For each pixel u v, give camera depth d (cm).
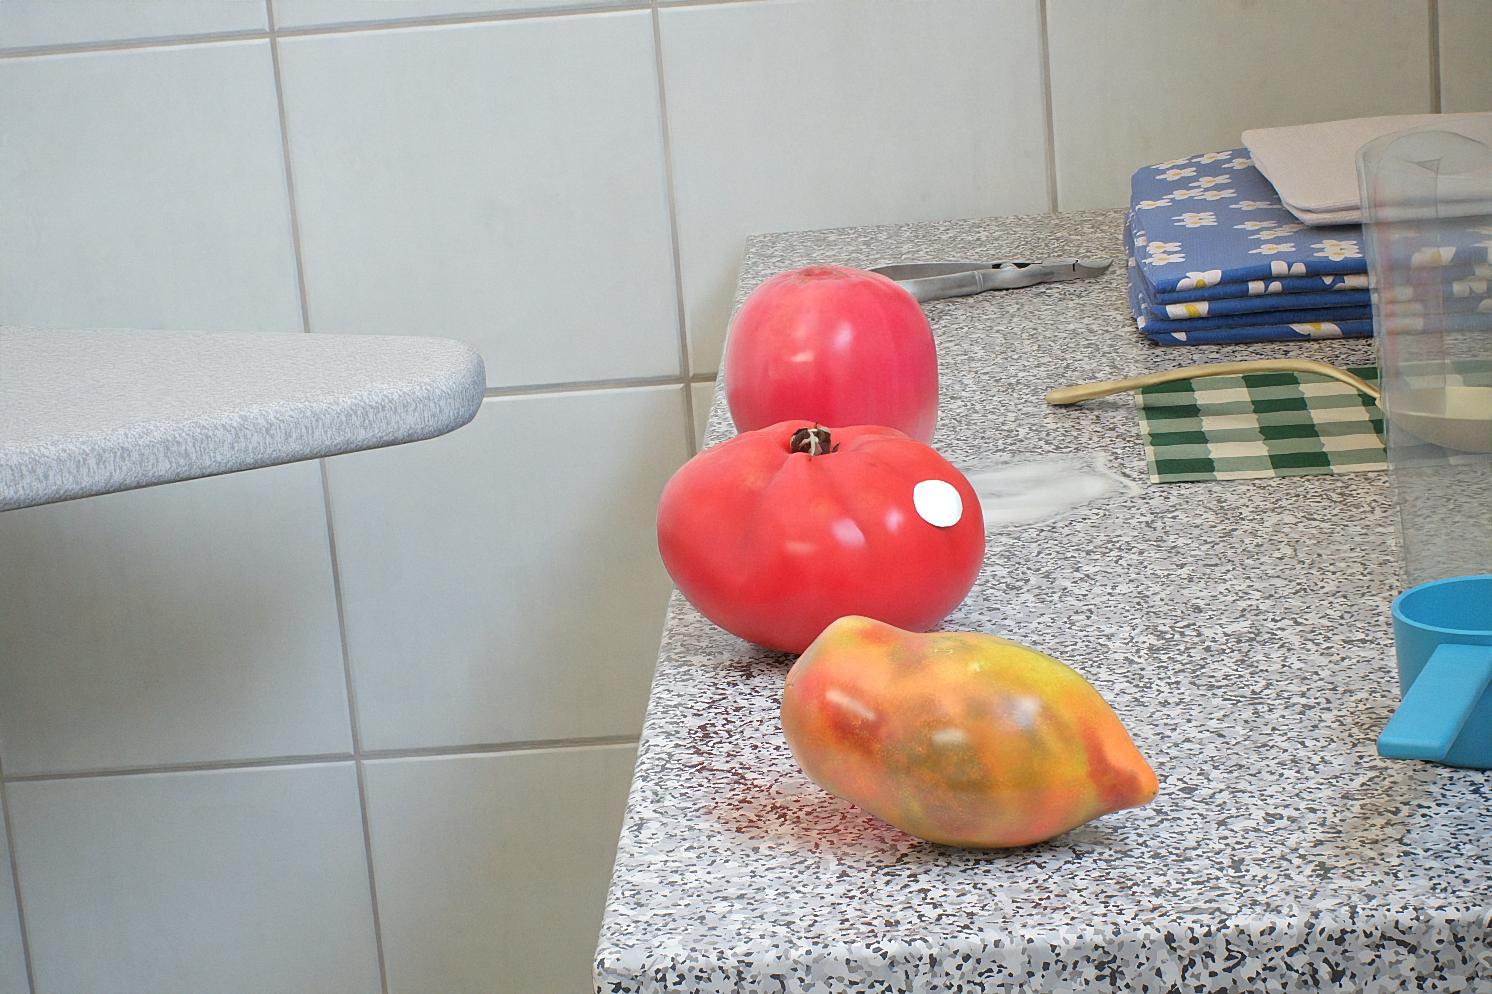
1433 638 97.3
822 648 94.9
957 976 89.8
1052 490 129.6
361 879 194.6
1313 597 114.8
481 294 185.3
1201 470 130.4
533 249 184.5
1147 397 141.8
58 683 192.2
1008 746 92.5
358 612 190.4
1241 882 91.7
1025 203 182.8
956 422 140.8
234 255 185.3
